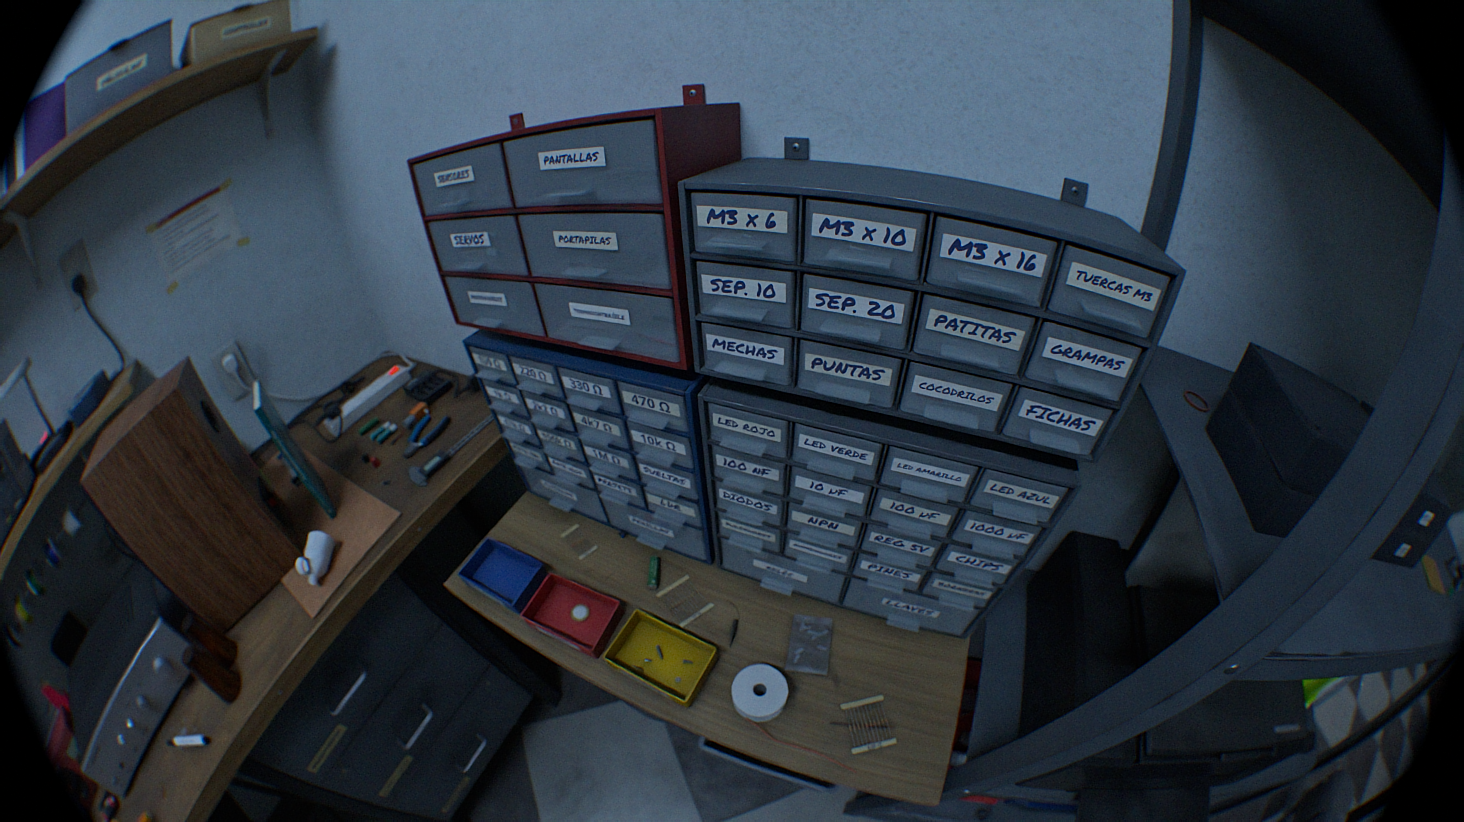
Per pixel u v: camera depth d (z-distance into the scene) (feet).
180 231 1.331
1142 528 1.310
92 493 0.507
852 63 1.051
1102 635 1.128
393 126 1.820
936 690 1.506
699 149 1.111
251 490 1.355
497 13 1.259
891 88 1.056
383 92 1.690
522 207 1.261
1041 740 0.842
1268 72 0.396
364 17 1.386
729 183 0.966
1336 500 0.221
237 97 1.346
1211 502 0.589
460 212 1.381
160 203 1.101
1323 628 0.278
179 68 0.764
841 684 1.579
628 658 1.695
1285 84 0.371
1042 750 0.810
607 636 1.746
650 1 1.106
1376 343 0.464
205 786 0.525
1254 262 0.756
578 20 1.213
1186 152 0.724
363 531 1.776
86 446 0.792
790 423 1.344
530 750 3.253
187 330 1.578
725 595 1.940
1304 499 0.405
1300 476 0.406
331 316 2.756
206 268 1.622
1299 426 0.410
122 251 0.906
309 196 2.259
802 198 0.932
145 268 1.132
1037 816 1.589
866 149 1.201
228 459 1.230
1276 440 0.480
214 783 0.582
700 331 1.293
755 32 1.085
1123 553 1.431
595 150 1.034
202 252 1.554
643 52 1.236
